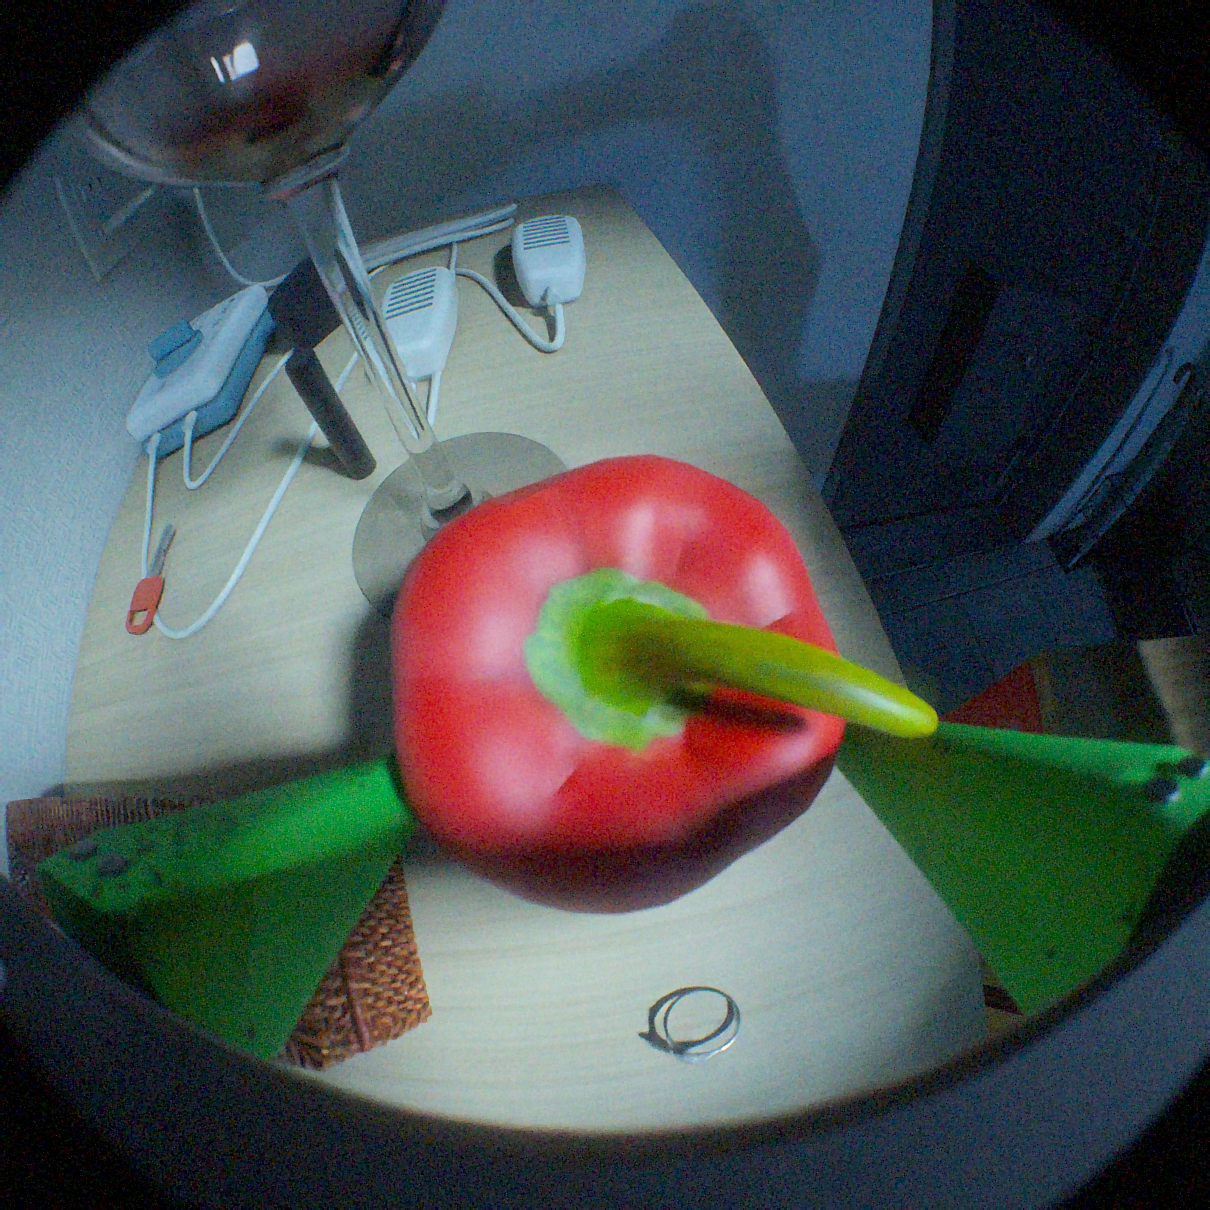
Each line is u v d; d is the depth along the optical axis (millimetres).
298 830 51
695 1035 97
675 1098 88
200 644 156
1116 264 491
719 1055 94
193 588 168
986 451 1060
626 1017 101
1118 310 582
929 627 1138
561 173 328
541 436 184
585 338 212
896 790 67
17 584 121
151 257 203
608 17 190
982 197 451
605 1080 92
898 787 66
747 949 107
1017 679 242
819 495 165
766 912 111
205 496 193
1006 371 698
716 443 178
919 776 60
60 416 149
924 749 61
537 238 228
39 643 136
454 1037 98
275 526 177
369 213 313
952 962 96
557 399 193
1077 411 855
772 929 109
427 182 305
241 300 214
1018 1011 391
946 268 588
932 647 1114
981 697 281
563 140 299
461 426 191
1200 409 650
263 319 237
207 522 184
